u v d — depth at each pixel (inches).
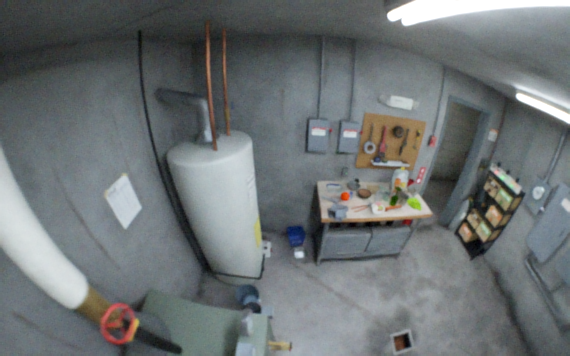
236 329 26.75
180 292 53.50
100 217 25.48
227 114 52.95
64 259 6.59
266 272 80.62
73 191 18.65
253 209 60.58
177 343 21.22
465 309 47.76
